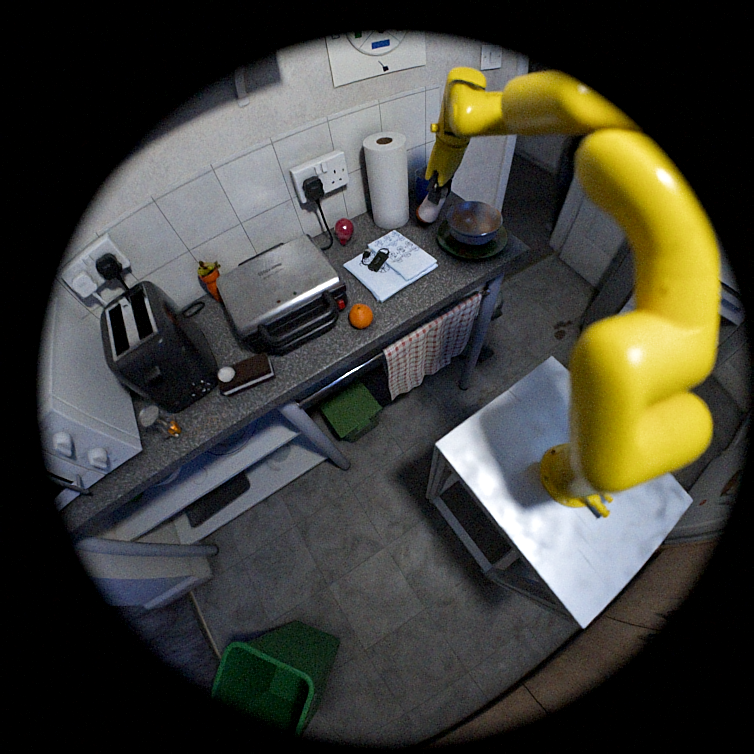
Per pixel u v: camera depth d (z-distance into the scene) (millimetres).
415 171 888
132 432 639
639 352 254
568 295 1900
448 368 1731
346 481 1500
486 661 1136
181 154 572
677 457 300
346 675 1145
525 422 640
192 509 1325
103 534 889
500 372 1698
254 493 1344
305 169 724
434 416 1613
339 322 774
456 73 470
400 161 747
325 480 1509
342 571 1328
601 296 1515
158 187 593
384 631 1214
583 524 546
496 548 1326
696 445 301
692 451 303
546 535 544
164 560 1109
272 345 695
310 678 770
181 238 703
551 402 655
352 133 745
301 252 745
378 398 1680
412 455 1533
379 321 767
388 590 1284
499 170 1141
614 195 252
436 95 771
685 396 322
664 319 268
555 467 556
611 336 269
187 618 1258
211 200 680
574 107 276
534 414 646
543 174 2505
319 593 1293
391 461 1527
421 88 735
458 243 861
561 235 1958
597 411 294
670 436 299
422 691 1102
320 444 1117
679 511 535
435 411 1625
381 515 1422
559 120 305
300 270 717
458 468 609
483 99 454
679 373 257
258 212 772
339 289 721
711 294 239
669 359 253
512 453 614
